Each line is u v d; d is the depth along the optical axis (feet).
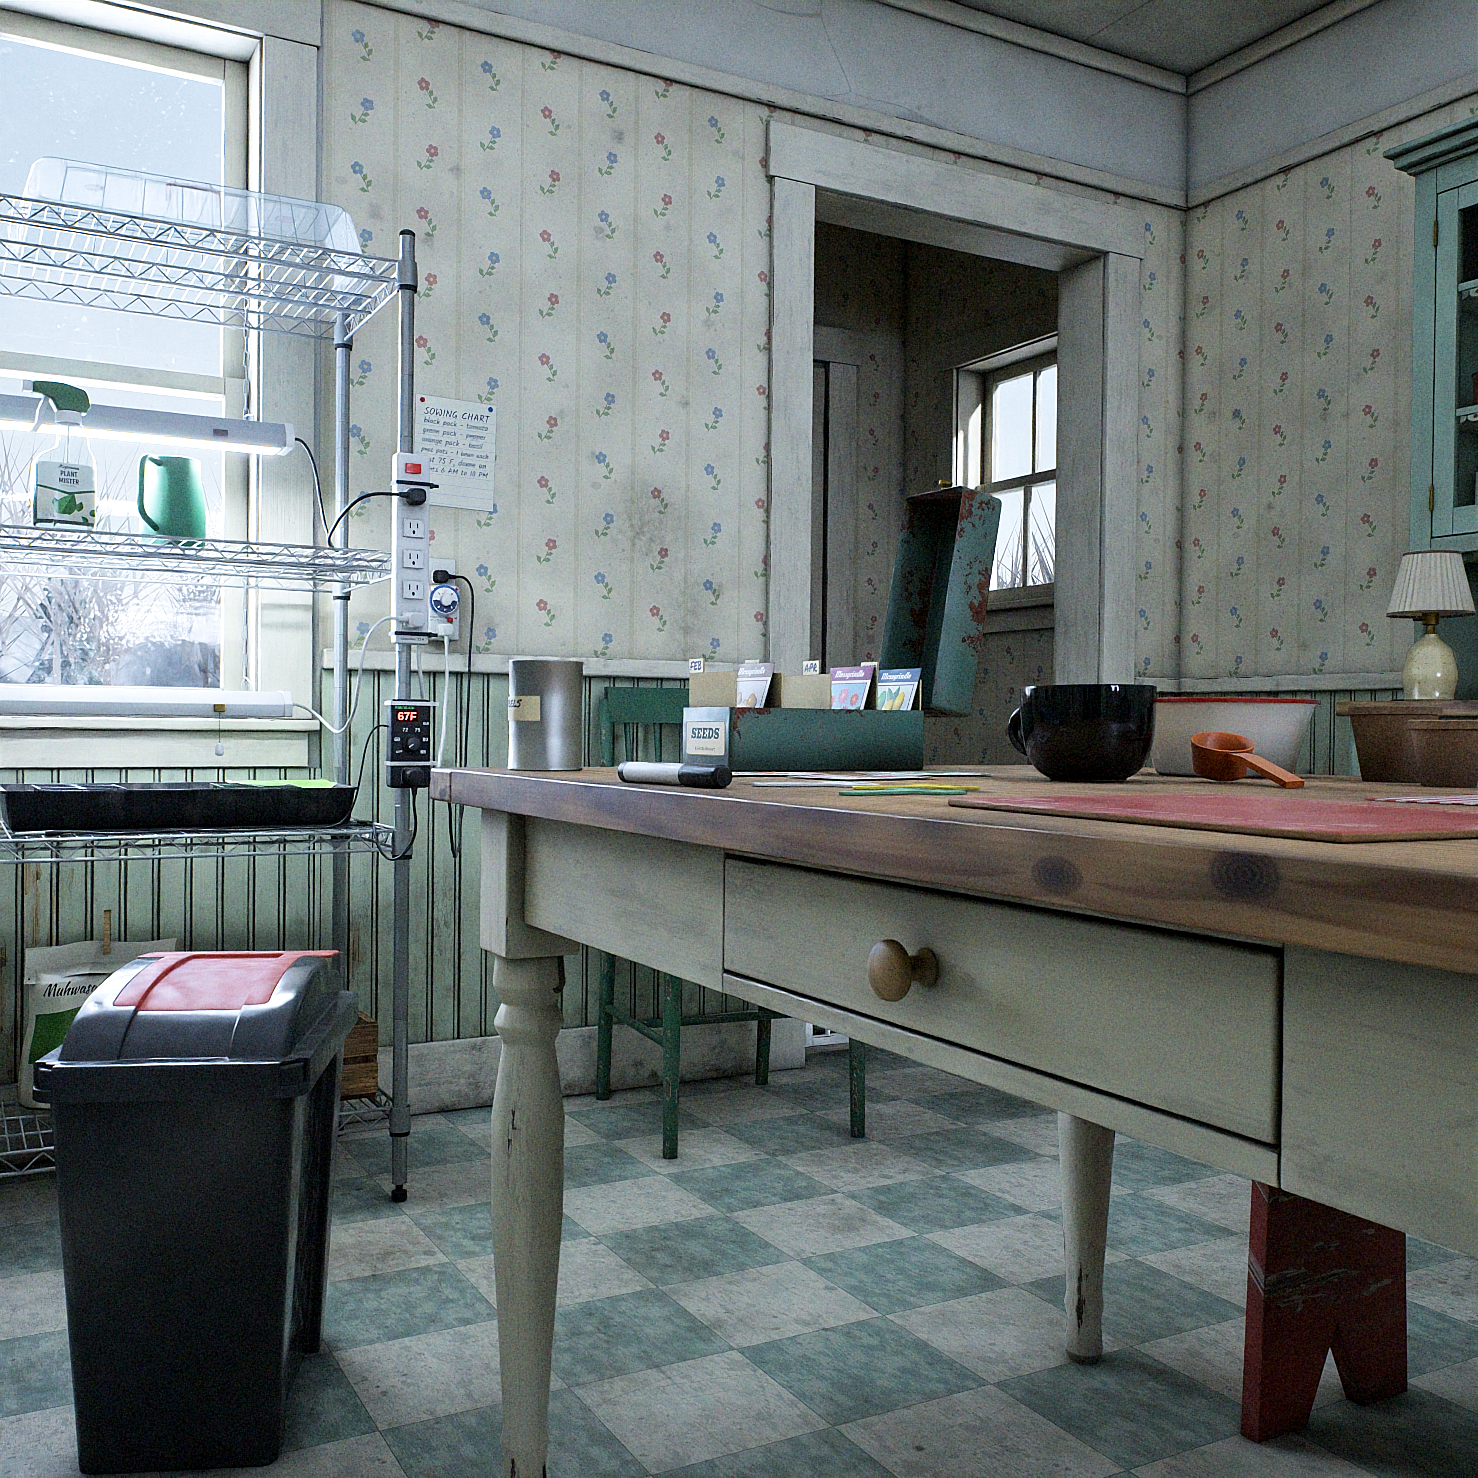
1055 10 11.706
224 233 7.343
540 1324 4.715
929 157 11.545
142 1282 4.925
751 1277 6.820
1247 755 4.159
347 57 9.298
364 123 9.357
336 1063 5.953
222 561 7.361
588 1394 5.610
